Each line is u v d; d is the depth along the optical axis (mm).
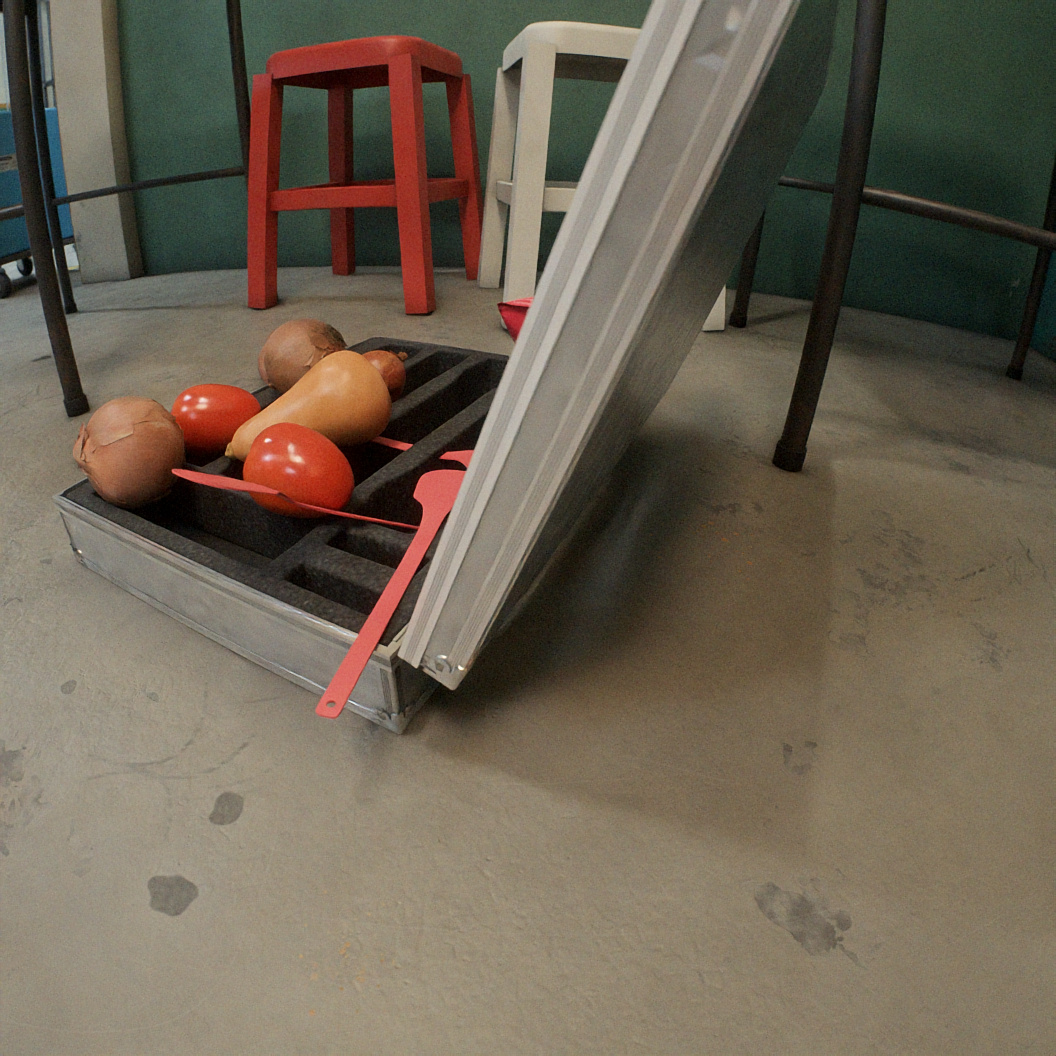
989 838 221
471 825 252
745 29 104
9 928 182
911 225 1084
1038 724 274
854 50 361
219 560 321
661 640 353
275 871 227
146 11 1129
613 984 190
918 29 867
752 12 102
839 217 424
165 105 1260
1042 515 474
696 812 255
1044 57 802
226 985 183
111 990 172
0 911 188
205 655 335
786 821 246
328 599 327
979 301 1118
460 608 229
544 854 240
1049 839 212
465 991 189
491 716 306
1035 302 781
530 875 231
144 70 1215
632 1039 171
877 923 198
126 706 297
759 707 306
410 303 968
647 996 185
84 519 361
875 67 357
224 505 396
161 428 362
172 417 377
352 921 211
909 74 923
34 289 1544
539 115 753
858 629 355
